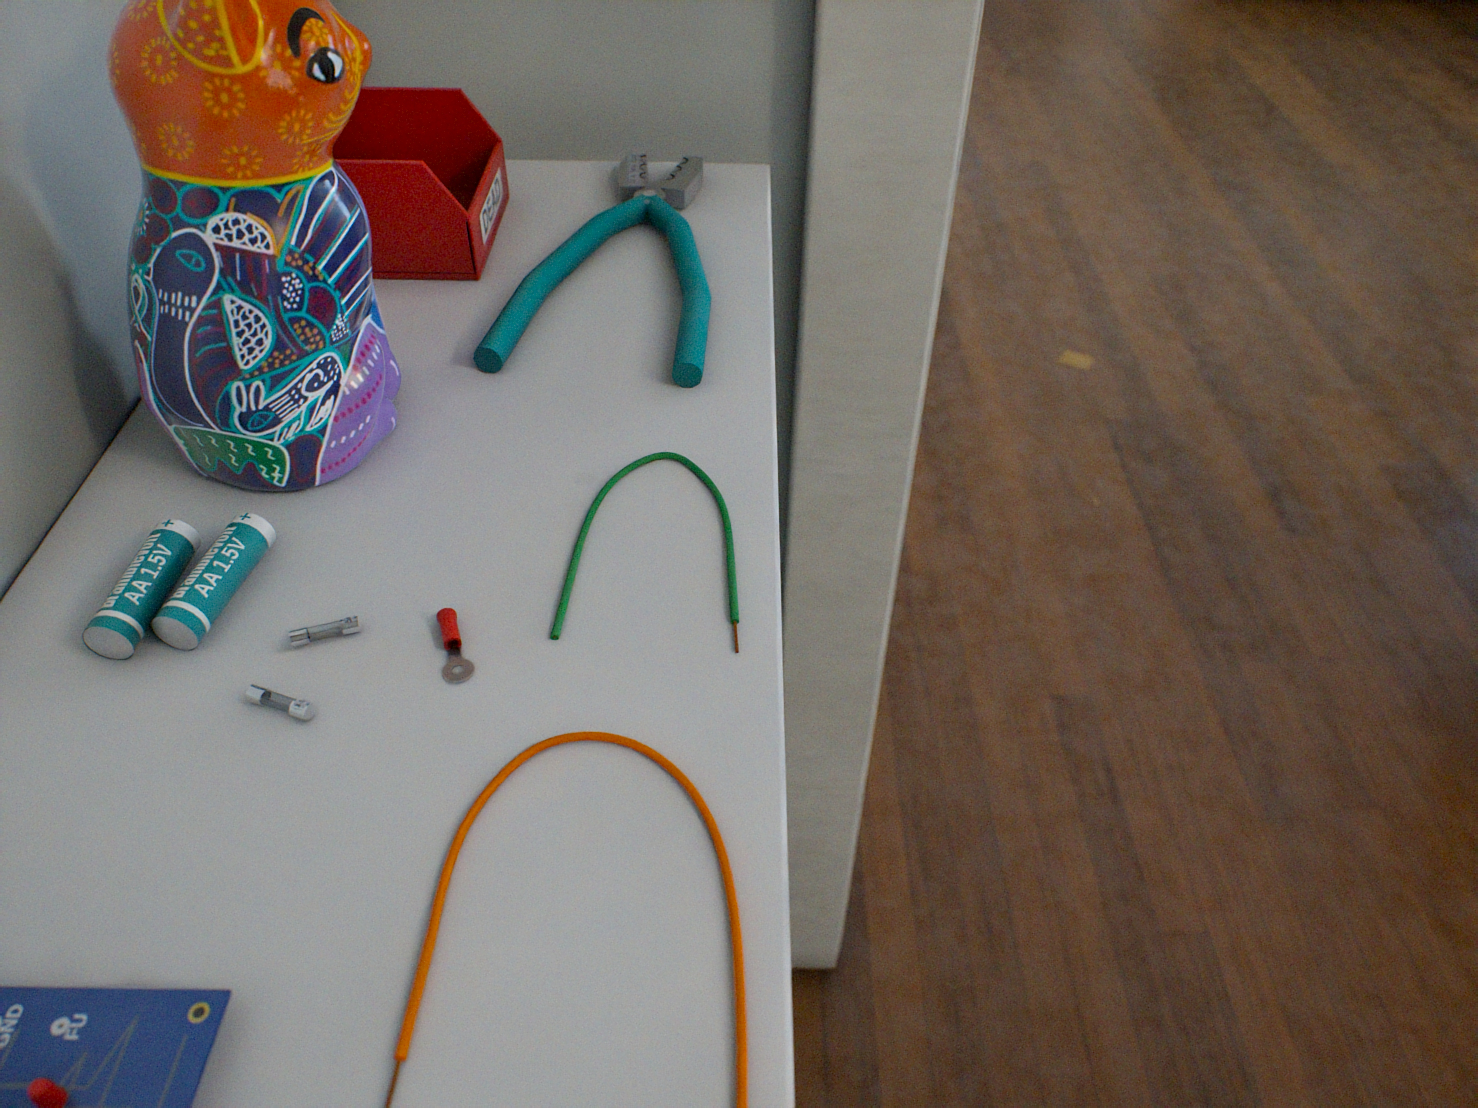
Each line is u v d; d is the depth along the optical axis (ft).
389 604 1.148
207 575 1.112
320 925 0.885
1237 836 4.559
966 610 5.494
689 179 1.821
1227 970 4.133
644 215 1.762
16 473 1.183
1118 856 4.483
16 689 1.059
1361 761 4.846
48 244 1.232
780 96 1.994
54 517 1.250
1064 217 8.657
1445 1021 4.001
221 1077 0.798
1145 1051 3.909
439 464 1.320
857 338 2.267
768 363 1.488
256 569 1.184
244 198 1.108
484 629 1.124
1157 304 7.697
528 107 2.011
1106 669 5.220
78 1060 0.781
